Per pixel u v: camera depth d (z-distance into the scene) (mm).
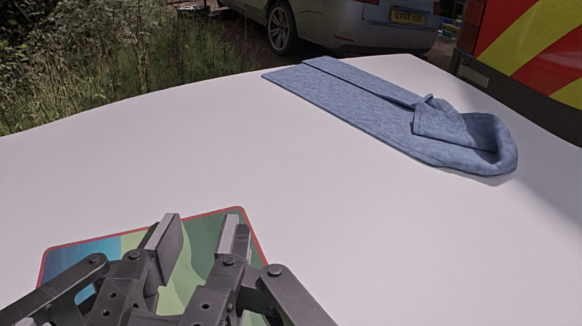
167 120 462
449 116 471
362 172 379
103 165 368
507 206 334
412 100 540
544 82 839
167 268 136
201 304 89
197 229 294
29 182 331
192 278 250
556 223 309
